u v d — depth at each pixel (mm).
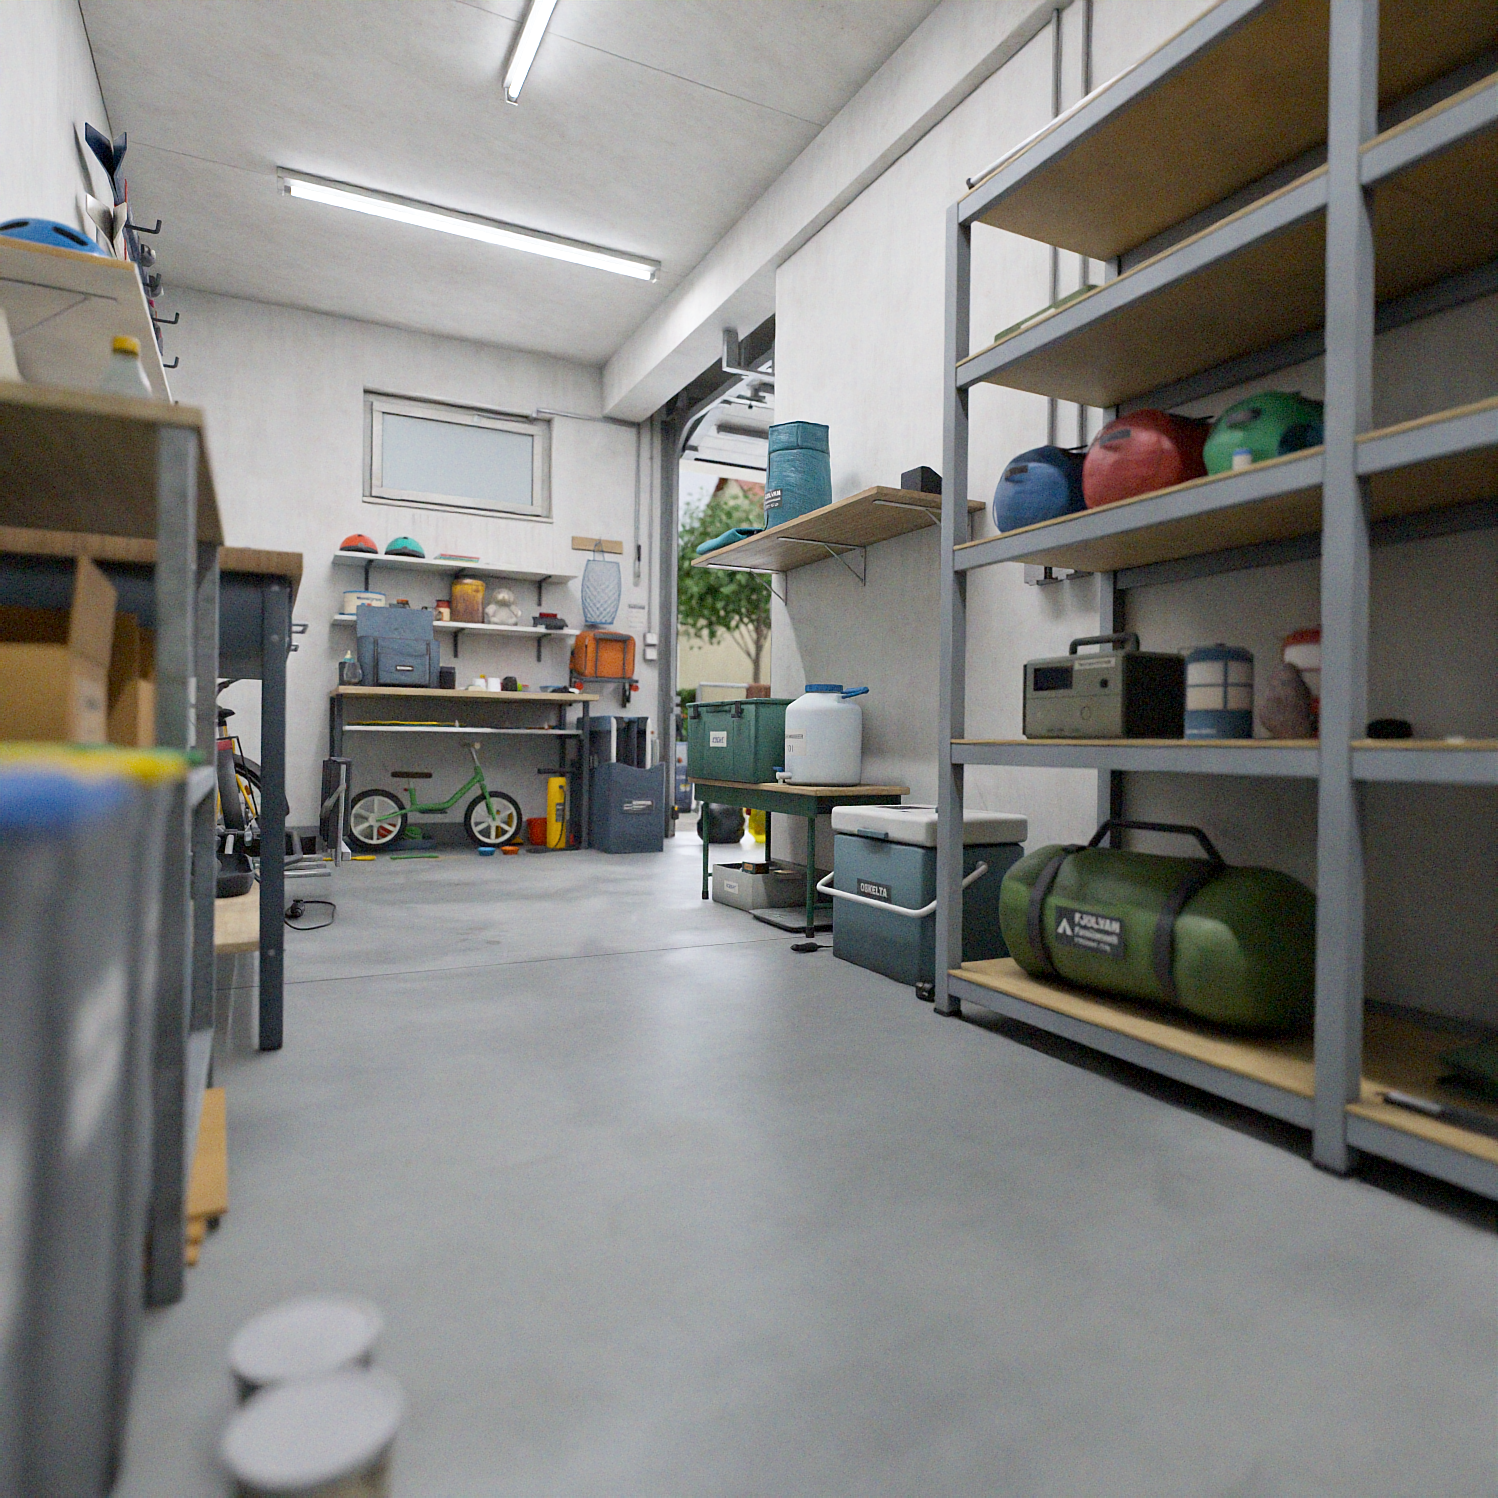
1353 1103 1289
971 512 2727
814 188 3424
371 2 2822
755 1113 1491
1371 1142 1255
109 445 1042
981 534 2704
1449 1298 1010
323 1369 721
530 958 2528
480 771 4972
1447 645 1639
